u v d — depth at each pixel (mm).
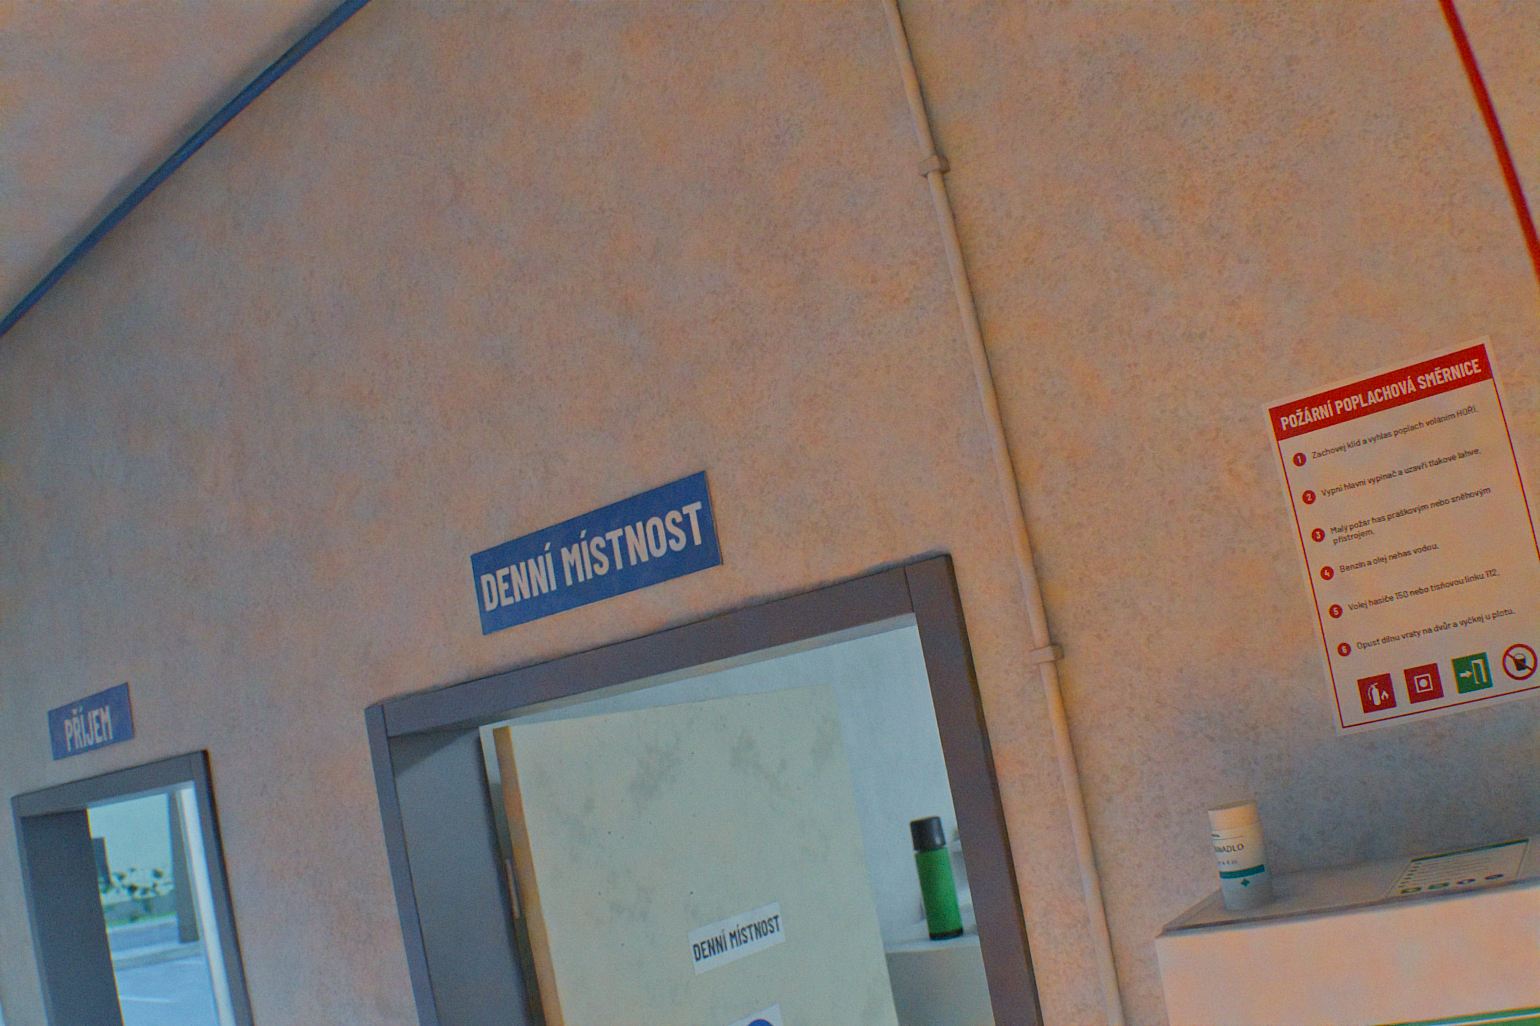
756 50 1503
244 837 2168
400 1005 1897
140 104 2173
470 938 1905
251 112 2198
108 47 1977
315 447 2034
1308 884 1039
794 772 2543
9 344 2882
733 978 2257
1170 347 1198
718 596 1526
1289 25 1121
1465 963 849
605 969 2031
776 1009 2322
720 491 1526
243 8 1975
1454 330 1035
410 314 1889
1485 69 1011
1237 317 1157
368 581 1941
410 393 1885
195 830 6212
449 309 1834
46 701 2708
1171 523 1196
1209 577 1172
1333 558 1100
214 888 2215
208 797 2223
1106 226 1237
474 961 1899
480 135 1804
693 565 1544
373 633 1932
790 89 1472
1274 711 1131
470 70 1823
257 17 2010
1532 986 817
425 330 1866
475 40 1819
